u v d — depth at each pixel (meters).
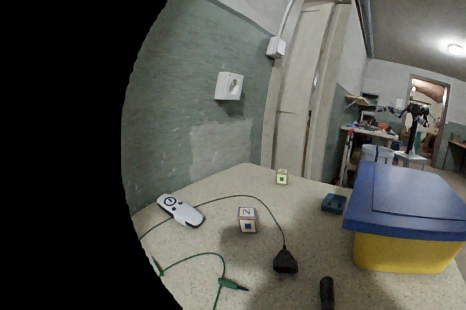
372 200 0.245
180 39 0.172
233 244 0.203
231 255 0.180
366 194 0.264
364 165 0.414
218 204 0.282
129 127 0.076
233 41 0.359
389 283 0.206
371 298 0.175
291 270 0.192
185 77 0.237
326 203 0.416
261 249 0.219
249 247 0.213
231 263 0.165
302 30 1.478
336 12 1.448
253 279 0.157
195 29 0.204
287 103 1.588
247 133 0.556
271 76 0.618
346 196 0.478
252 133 0.588
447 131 4.226
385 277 0.218
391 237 0.206
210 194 0.301
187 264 0.110
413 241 0.205
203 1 0.173
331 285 0.178
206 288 0.097
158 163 0.190
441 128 4.226
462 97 4.052
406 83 4.146
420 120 2.399
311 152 1.667
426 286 0.198
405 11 1.743
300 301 0.150
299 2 0.601
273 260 0.198
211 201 0.278
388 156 1.841
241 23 0.355
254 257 0.197
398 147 4.109
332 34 1.480
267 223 0.288
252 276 0.161
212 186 0.334
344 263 0.239
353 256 0.237
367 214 0.208
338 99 1.907
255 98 0.560
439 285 0.197
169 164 0.228
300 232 0.292
